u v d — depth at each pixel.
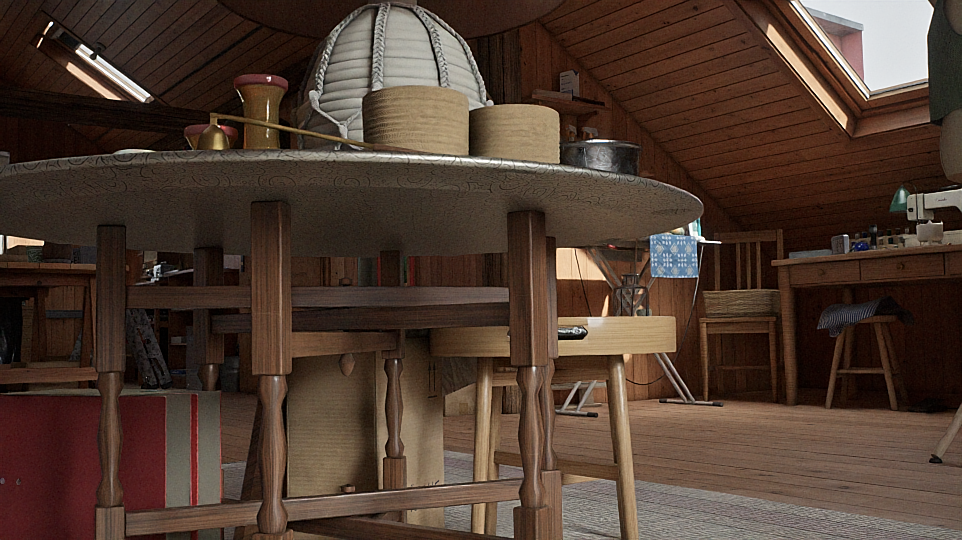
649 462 2.849
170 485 1.207
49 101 6.644
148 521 1.092
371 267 12.009
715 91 5.022
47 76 9.038
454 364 1.846
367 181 0.839
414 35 1.222
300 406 1.582
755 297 5.135
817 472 2.584
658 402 5.256
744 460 2.849
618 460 1.523
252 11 1.428
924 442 3.209
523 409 1.025
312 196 0.901
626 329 1.482
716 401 5.243
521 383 1.023
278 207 0.919
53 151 9.885
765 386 6.101
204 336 1.355
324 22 1.519
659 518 1.960
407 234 1.253
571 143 1.236
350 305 1.201
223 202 0.930
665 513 2.013
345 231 1.204
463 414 4.657
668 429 3.793
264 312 0.915
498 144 1.024
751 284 6.083
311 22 1.509
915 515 1.971
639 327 1.497
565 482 1.660
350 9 1.521
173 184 0.831
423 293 1.240
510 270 1.036
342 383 1.555
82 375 4.546
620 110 5.487
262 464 0.909
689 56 4.873
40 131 9.823
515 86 4.818
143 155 0.757
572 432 3.749
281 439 0.915
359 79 1.196
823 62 4.690
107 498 1.073
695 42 4.764
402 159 0.775
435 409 1.748
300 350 0.989
